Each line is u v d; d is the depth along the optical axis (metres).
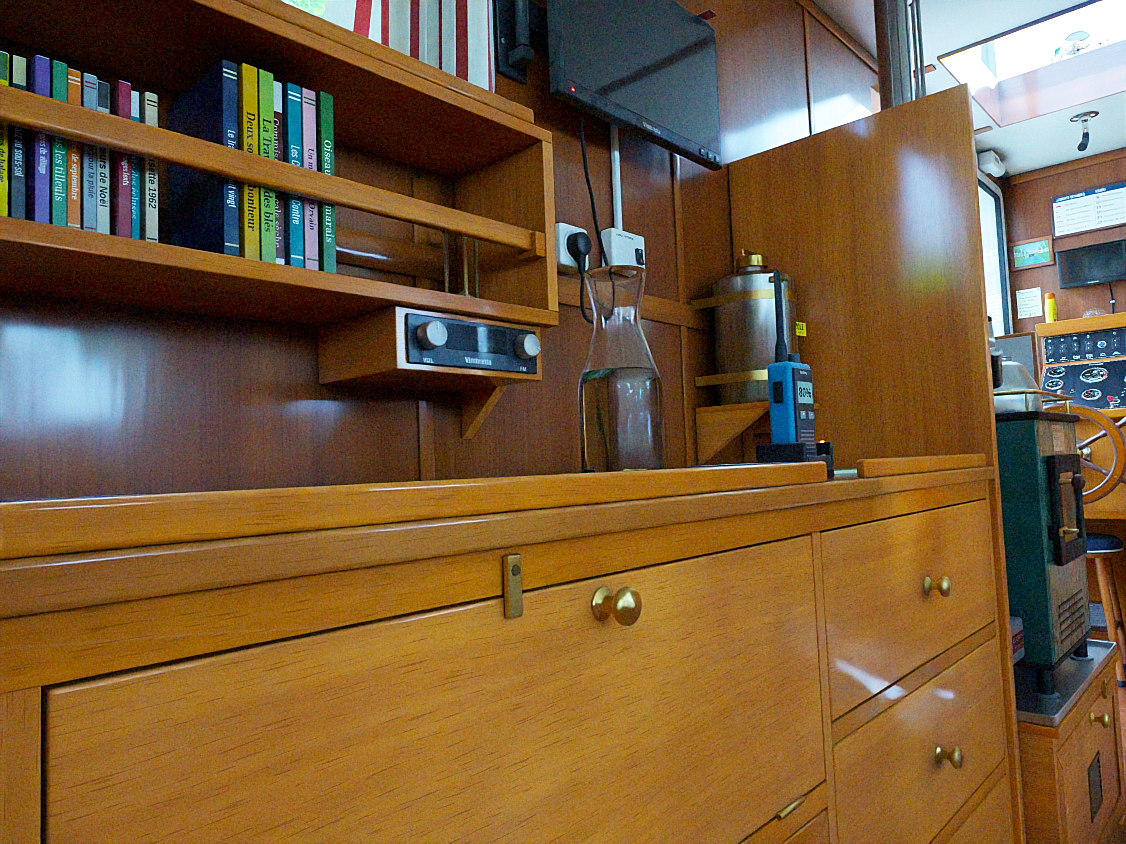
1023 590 1.399
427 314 0.831
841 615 0.840
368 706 0.411
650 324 1.401
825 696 0.800
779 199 1.559
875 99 2.379
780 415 0.934
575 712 0.526
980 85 2.653
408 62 0.818
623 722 0.562
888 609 0.937
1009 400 1.515
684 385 1.460
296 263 0.740
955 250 1.330
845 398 1.457
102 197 0.635
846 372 1.457
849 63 2.187
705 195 1.571
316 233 0.758
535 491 0.496
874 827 0.864
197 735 0.347
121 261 0.608
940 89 2.542
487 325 0.887
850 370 1.452
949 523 1.126
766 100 1.798
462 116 0.890
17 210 0.591
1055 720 1.243
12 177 0.590
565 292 1.229
